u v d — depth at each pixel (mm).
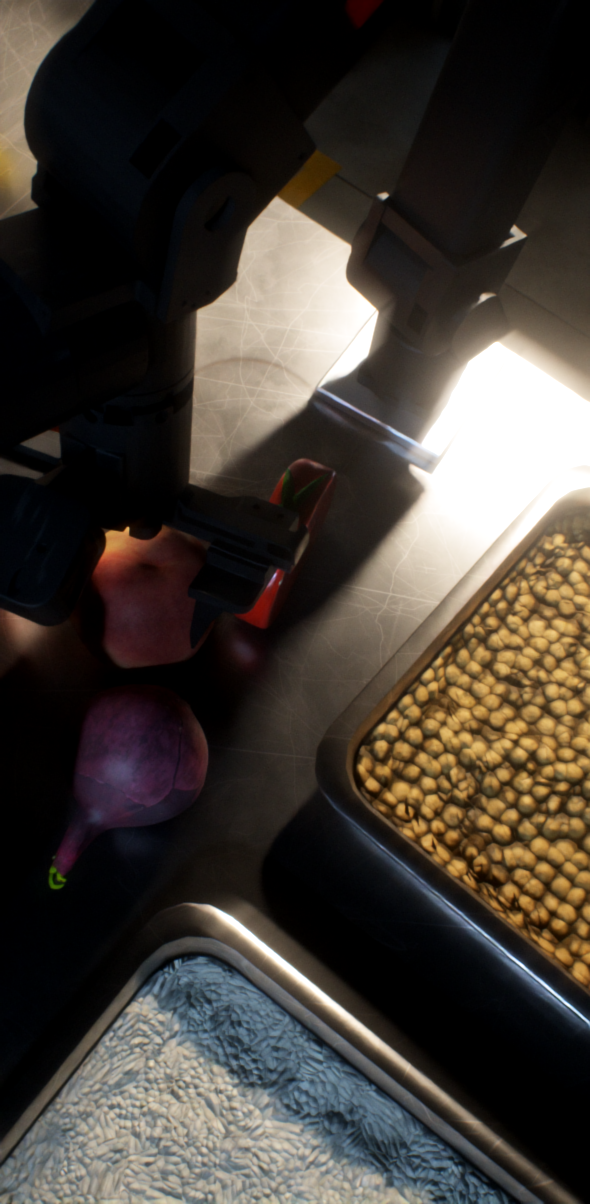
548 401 693
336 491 651
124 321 383
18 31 555
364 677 601
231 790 568
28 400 367
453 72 482
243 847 556
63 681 586
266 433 665
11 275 360
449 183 511
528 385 697
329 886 551
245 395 676
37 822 553
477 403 677
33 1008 515
